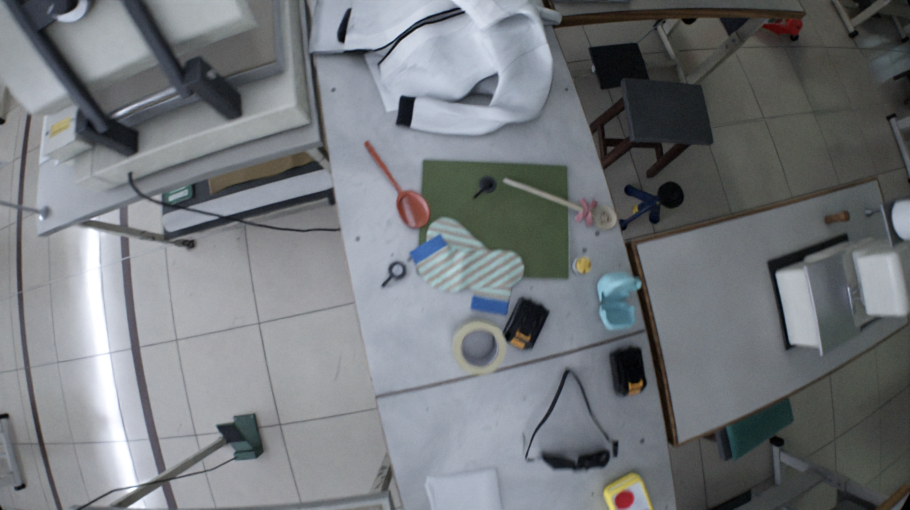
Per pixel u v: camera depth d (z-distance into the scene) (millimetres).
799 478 1142
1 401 1434
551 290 788
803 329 703
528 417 752
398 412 754
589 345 773
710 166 1607
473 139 833
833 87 1687
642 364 725
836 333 643
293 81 746
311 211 1579
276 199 1323
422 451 743
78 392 1458
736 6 899
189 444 1438
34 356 1478
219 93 643
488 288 785
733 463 1418
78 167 723
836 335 643
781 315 770
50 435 1420
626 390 717
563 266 790
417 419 752
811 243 800
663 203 1277
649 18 917
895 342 1476
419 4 739
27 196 1604
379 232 805
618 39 1697
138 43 523
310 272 1544
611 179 1596
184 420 1452
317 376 1485
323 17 861
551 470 736
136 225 1574
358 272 793
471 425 750
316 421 1460
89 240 1565
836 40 1742
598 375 763
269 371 1487
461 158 827
